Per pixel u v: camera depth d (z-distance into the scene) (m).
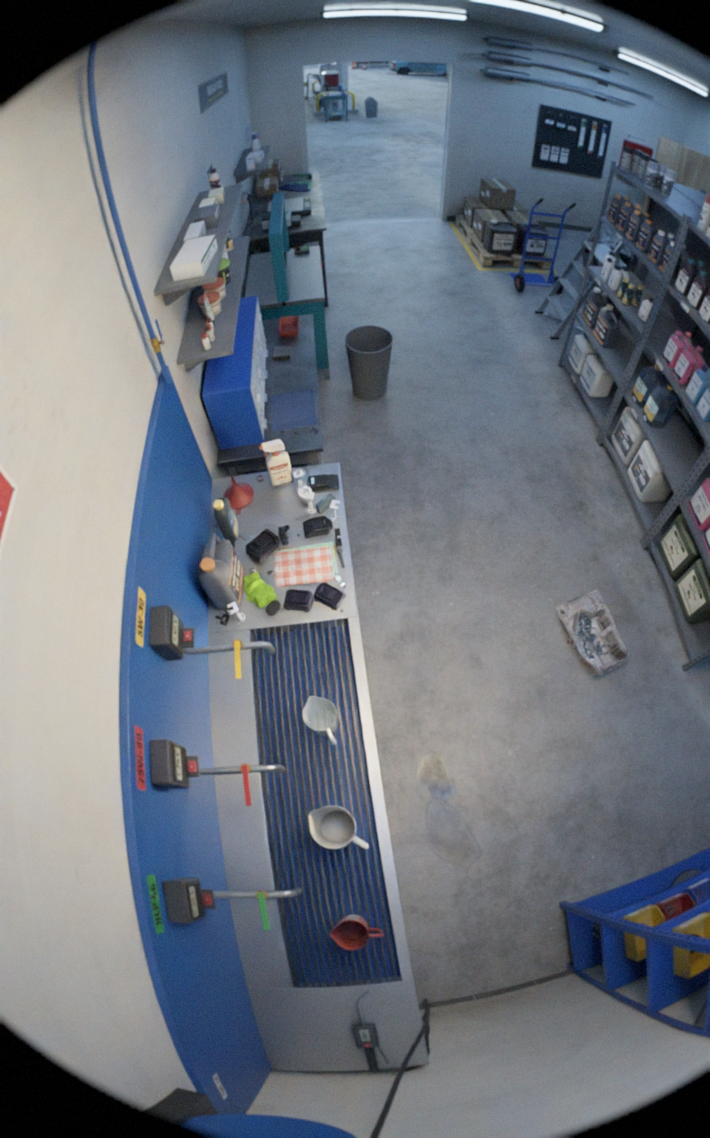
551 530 3.262
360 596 3.033
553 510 3.336
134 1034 0.561
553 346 4.181
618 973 1.516
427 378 3.910
